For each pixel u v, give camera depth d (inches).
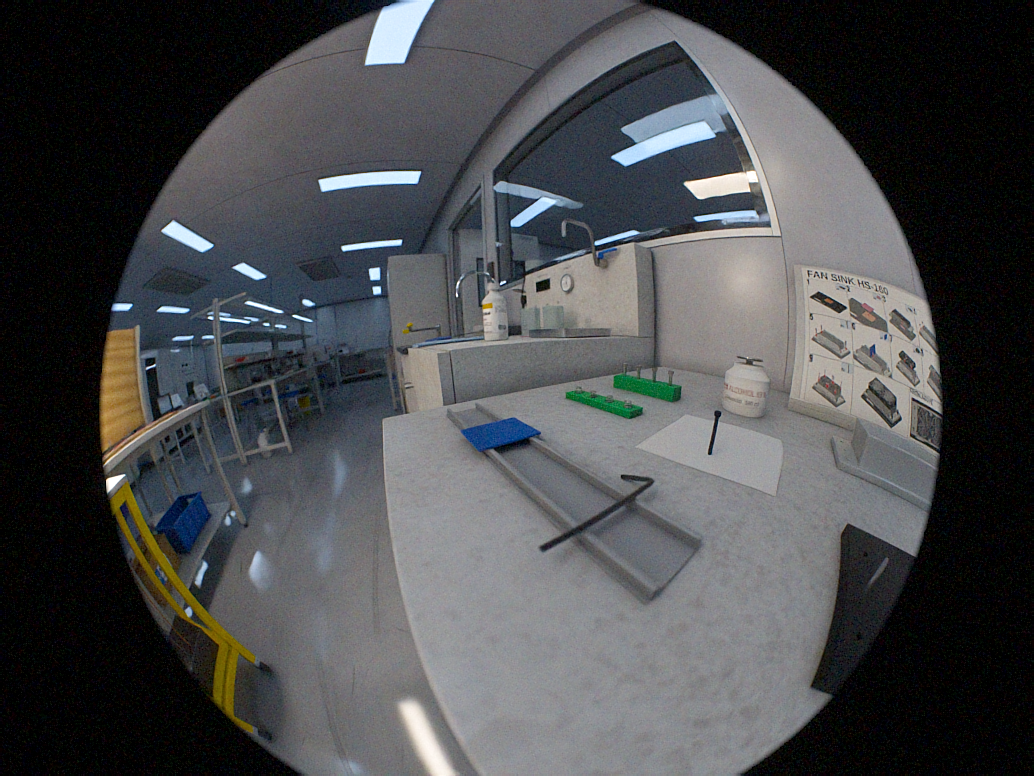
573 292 30.62
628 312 24.19
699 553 3.65
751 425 8.79
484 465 7.78
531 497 5.98
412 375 32.58
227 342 61.61
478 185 53.88
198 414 23.75
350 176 45.55
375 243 107.90
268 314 95.58
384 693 14.19
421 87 20.07
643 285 22.83
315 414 131.92
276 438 92.90
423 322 93.06
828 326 7.65
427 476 7.21
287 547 33.63
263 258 68.07
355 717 9.22
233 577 19.82
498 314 22.57
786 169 5.64
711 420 9.80
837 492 3.18
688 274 20.07
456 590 3.57
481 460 8.10
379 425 106.25
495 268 55.53
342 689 12.45
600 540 4.45
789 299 11.72
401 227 98.15
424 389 23.14
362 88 13.79
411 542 4.63
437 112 30.33
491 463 7.83
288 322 203.24
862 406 5.13
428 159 50.62
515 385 18.07
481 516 5.50
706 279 18.53
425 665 2.18
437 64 13.96
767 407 10.82
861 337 5.05
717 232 15.47
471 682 2.01
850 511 2.30
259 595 20.06
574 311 31.36
